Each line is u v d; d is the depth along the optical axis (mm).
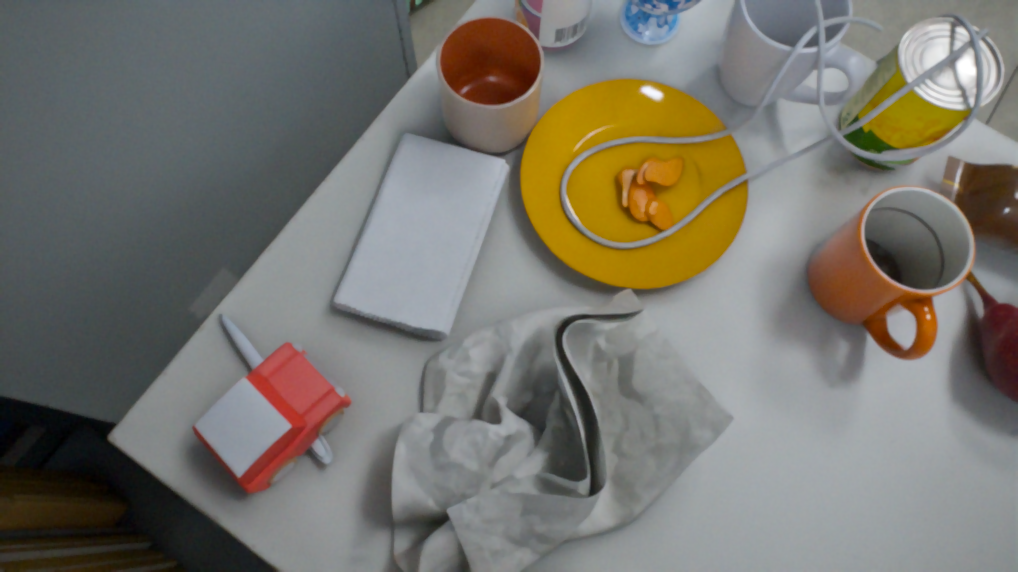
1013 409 573
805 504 547
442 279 566
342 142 763
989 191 572
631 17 654
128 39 446
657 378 522
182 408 552
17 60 390
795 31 621
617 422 535
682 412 508
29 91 407
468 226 580
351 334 572
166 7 457
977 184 584
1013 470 559
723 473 551
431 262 570
